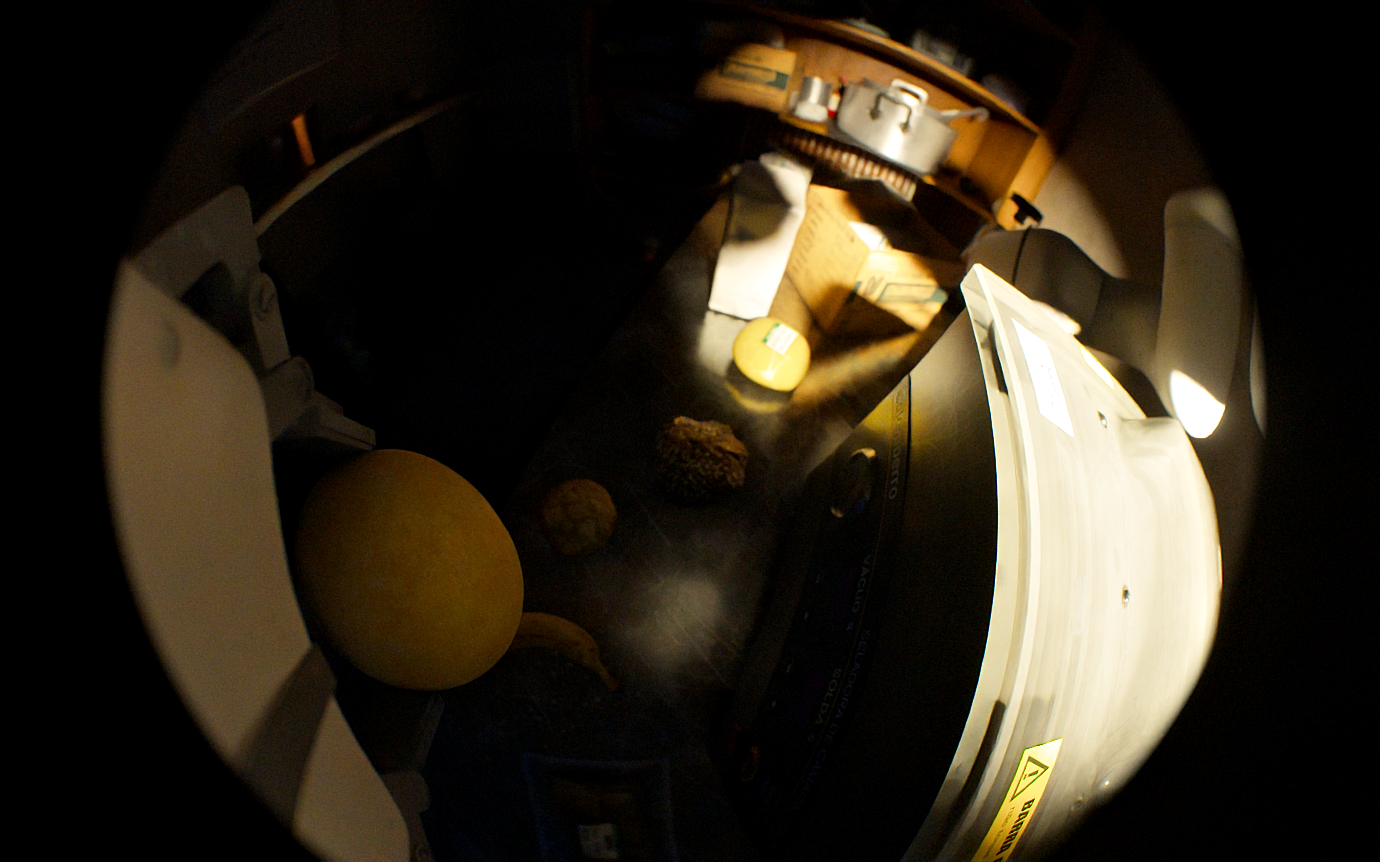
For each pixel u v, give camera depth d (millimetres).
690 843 184
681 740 265
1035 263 213
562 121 1196
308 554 54
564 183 1446
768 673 244
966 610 96
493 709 255
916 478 181
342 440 67
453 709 243
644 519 394
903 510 182
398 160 1109
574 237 1741
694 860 167
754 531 398
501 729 244
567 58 813
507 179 1504
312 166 503
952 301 690
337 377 1005
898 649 123
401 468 80
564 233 1727
